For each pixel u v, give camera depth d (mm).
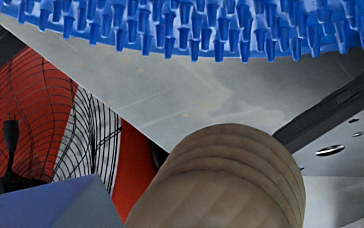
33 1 333
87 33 363
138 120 468
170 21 338
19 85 1662
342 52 353
